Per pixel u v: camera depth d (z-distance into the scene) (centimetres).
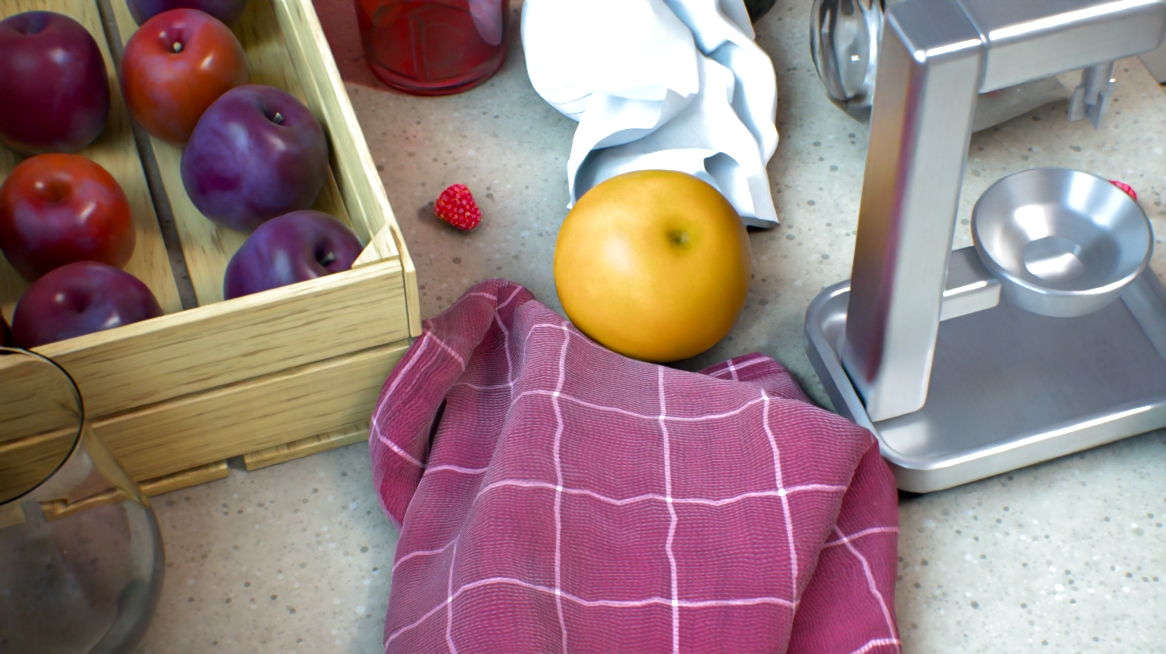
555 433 69.1
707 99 83.5
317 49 77.2
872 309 70.2
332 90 75.9
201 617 70.3
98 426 70.1
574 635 65.3
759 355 75.8
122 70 81.9
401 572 69.4
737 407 70.9
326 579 71.3
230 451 73.1
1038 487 73.6
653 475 68.9
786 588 66.2
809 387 76.6
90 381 68.4
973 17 62.5
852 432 69.4
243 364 70.1
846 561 68.5
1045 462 74.3
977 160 84.3
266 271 73.1
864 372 72.6
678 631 65.5
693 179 74.8
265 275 73.1
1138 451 74.6
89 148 84.4
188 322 67.9
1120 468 74.1
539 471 67.9
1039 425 74.1
